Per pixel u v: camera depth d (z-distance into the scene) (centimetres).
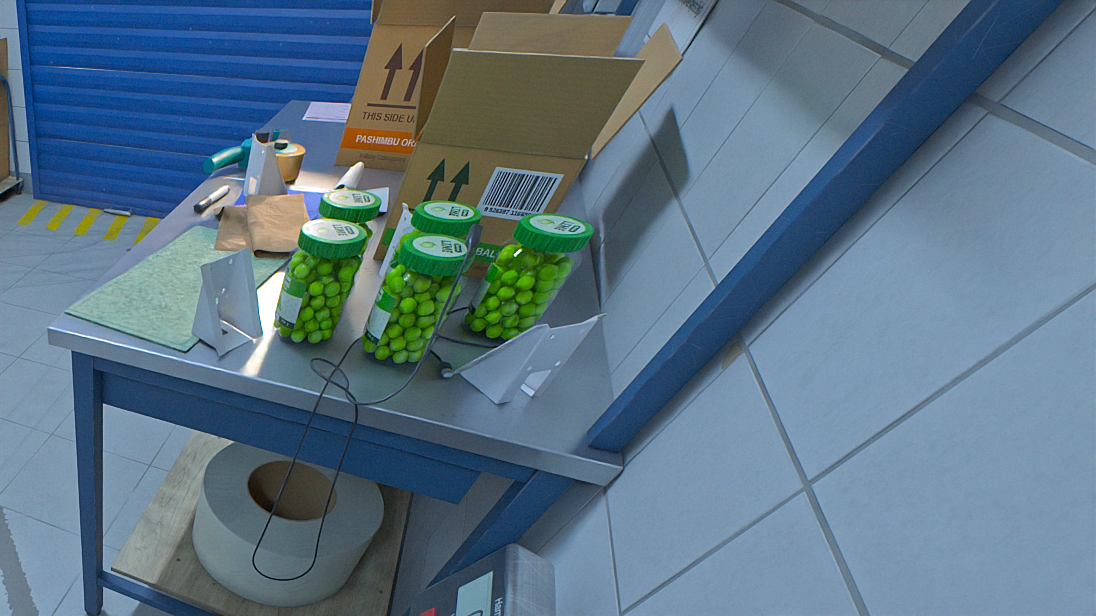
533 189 77.8
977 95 36.5
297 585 116.9
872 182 40.1
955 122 37.2
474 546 77.0
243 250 73.2
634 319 70.2
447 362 71.1
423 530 131.8
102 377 91.2
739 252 54.5
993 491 27.5
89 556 126.9
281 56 253.8
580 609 57.7
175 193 315.2
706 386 51.9
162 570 131.8
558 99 69.6
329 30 240.2
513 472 67.5
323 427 75.4
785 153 53.4
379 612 122.2
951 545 28.3
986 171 33.9
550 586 55.8
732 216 58.0
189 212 110.6
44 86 309.2
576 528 64.6
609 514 59.4
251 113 273.1
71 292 270.7
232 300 78.1
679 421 53.6
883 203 40.3
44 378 222.8
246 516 116.8
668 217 72.0
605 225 92.3
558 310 81.0
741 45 70.3
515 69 69.3
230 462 128.0
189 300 85.8
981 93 36.2
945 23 41.0
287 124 149.4
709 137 69.3
